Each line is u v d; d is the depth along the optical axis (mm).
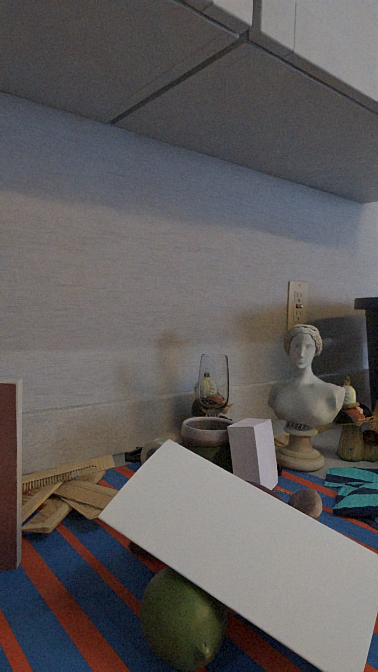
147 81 567
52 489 545
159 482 360
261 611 289
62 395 691
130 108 665
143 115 670
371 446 739
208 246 856
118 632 340
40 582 398
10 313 634
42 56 517
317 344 692
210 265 862
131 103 631
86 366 713
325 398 675
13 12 439
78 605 369
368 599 300
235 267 905
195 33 465
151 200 768
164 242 791
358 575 314
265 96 599
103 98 618
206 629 289
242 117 667
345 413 730
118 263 736
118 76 557
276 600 294
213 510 344
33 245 647
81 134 681
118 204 729
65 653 318
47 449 662
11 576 405
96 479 613
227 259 889
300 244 1030
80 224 690
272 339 991
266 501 359
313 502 485
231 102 619
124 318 751
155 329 792
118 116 693
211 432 584
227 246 887
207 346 872
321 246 1081
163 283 796
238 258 908
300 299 1034
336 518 536
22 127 626
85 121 684
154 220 775
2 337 629
